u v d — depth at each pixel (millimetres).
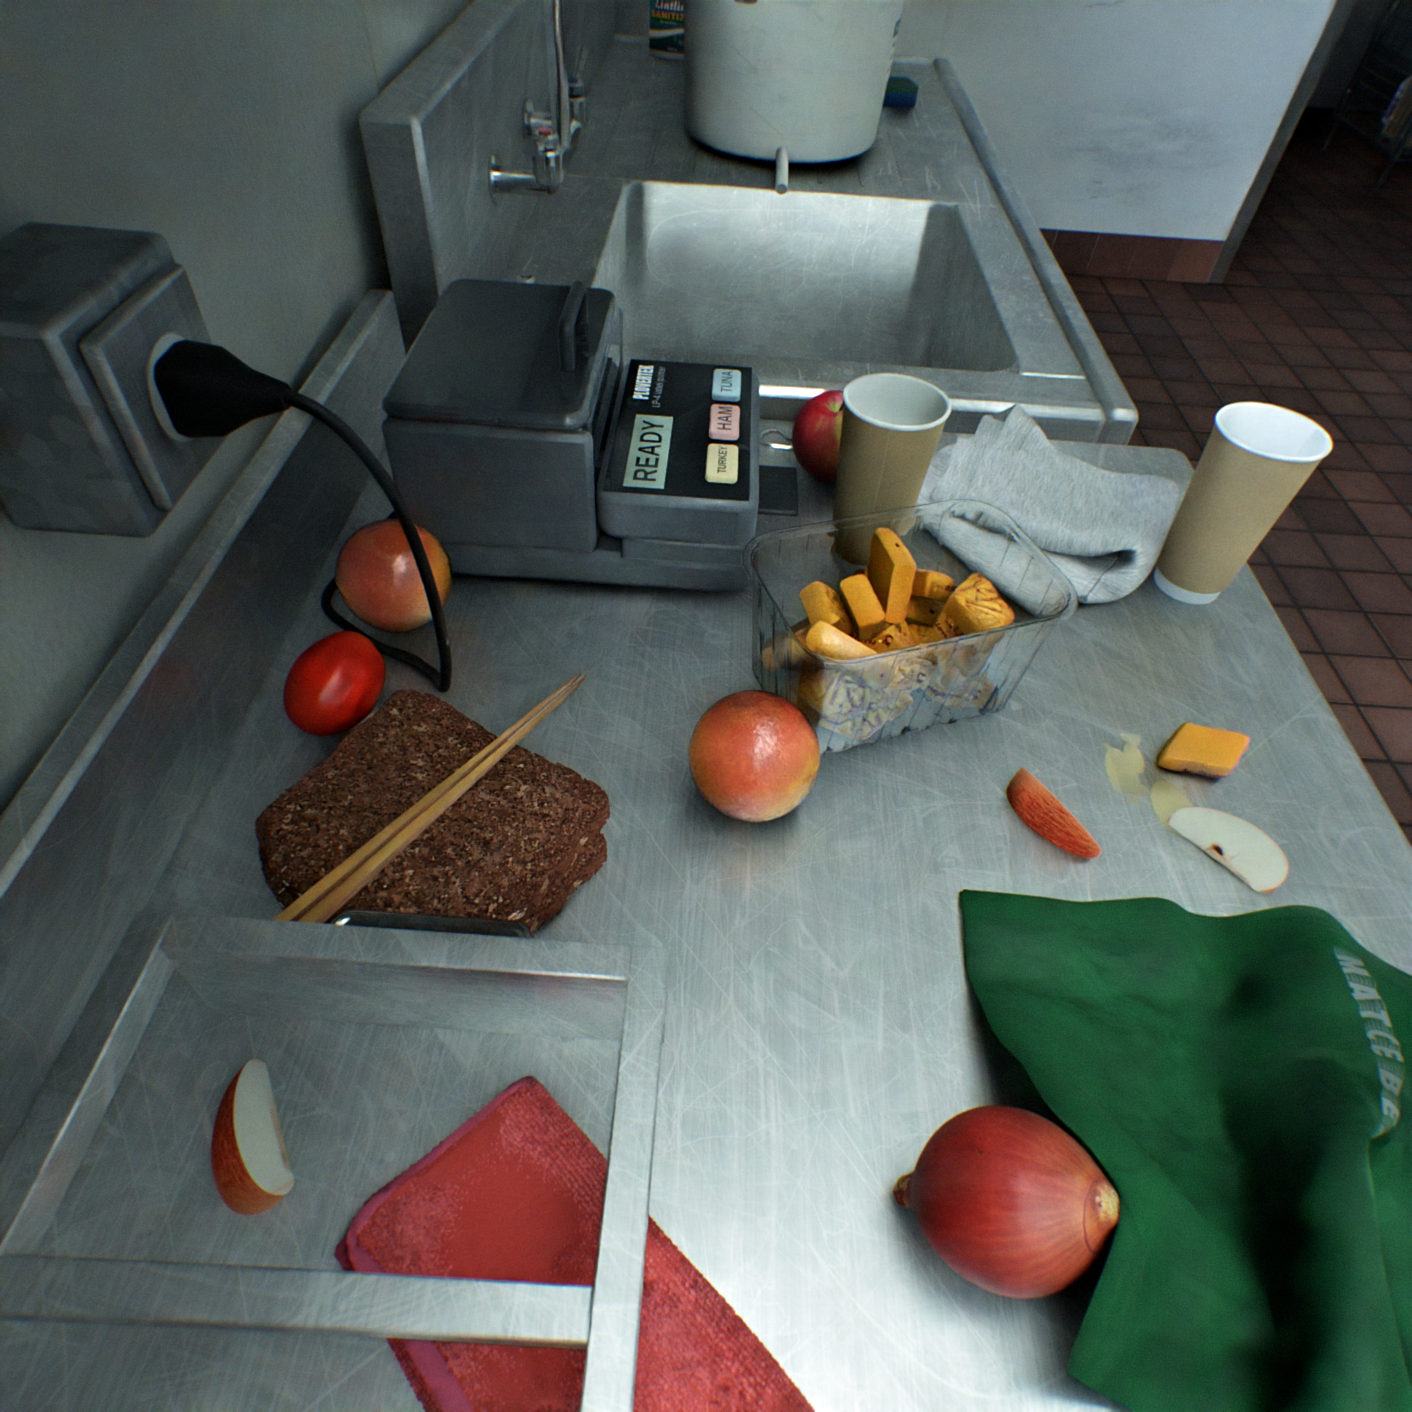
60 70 453
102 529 431
